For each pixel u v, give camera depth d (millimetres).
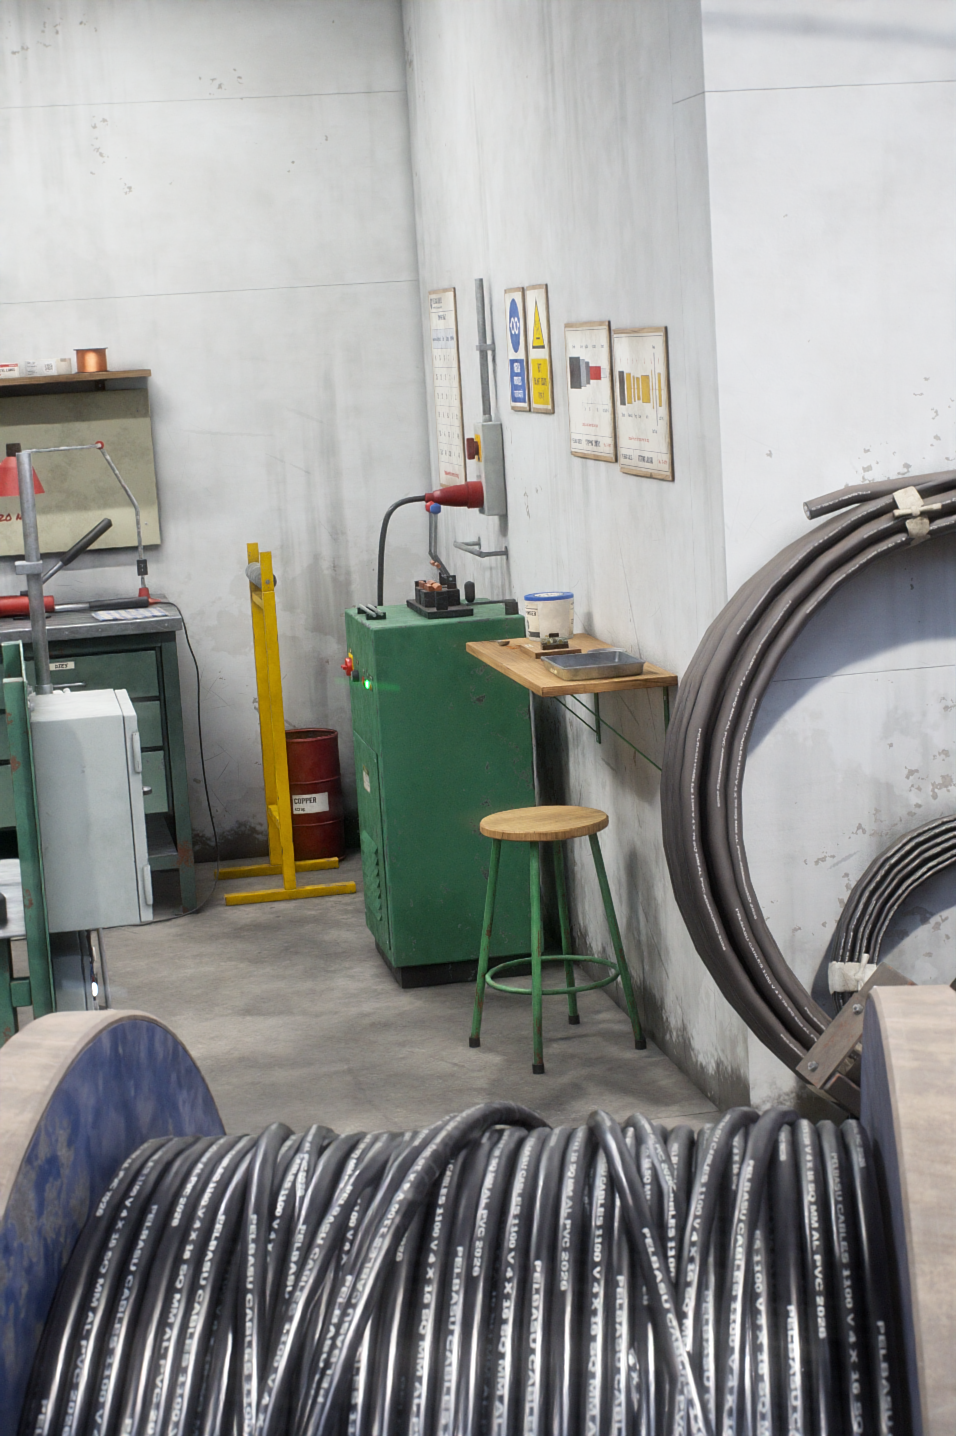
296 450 8038
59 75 7735
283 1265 1786
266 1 7824
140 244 7854
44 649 4160
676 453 5167
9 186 7753
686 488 5116
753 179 4786
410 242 8016
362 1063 5795
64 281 7825
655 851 5638
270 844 7898
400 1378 1694
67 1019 1997
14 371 7676
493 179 6742
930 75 4825
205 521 8014
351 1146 1997
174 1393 1693
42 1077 1846
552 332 6202
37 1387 1728
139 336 7893
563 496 6242
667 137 5025
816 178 4809
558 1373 1672
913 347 4894
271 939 7057
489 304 6944
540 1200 1828
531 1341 1693
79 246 7819
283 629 8111
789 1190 1813
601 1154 1902
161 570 8009
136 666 7287
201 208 7874
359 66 7907
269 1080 5705
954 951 5090
